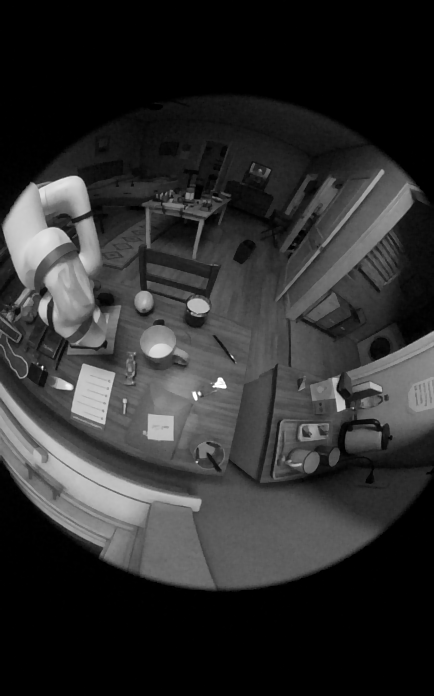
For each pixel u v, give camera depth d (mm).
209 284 670
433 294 694
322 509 163
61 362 345
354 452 387
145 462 352
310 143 915
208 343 552
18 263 61
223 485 334
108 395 372
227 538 105
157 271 1587
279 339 1666
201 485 309
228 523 150
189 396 455
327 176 1114
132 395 401
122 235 1731
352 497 169
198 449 354
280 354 1580
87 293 172
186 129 1255
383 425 324
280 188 2739
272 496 273
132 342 469
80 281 153
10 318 247
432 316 917
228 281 1830
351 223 843
